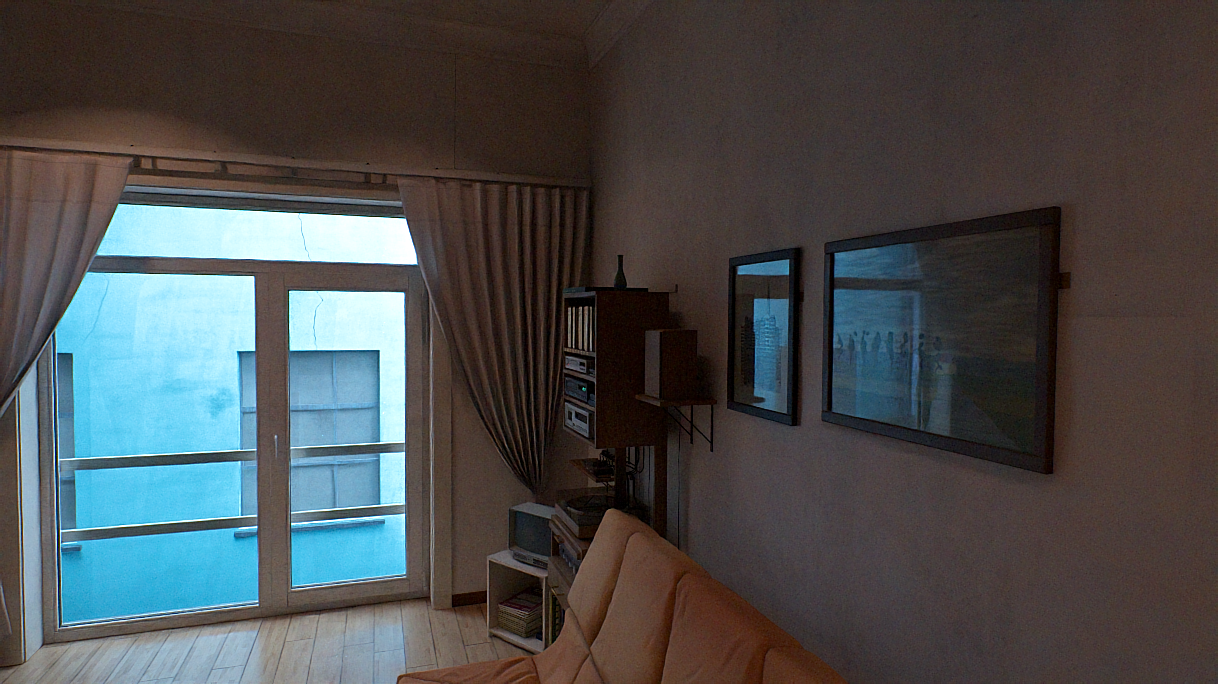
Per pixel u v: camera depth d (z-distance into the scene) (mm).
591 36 4135
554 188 4293
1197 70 1138
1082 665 1329
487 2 3745
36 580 3593
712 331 2785
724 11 2675
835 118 2033
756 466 2467
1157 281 1198
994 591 1517
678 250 3093
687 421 3013
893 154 1806
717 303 2742
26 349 3393
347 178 3897
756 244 2459
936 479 1673
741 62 2553
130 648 3630
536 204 4163
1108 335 1278
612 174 3950
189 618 3889
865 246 1879
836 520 2039
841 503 2016
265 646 3662
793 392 2214
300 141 3811
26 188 3312
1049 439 1374
